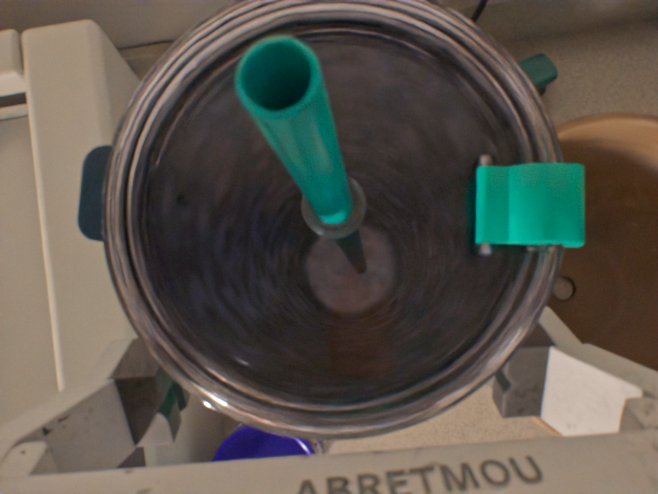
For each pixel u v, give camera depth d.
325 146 0.052
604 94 0.554
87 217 0.093
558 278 0.522
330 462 0.062
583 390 0.091
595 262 0.516
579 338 0.504
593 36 0.565
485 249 0.088
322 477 0.060
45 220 0.317
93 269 0.312
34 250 0.352
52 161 0.322
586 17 0.537
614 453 0.060
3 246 0.353
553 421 0.100
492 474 0.058
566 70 0.558
